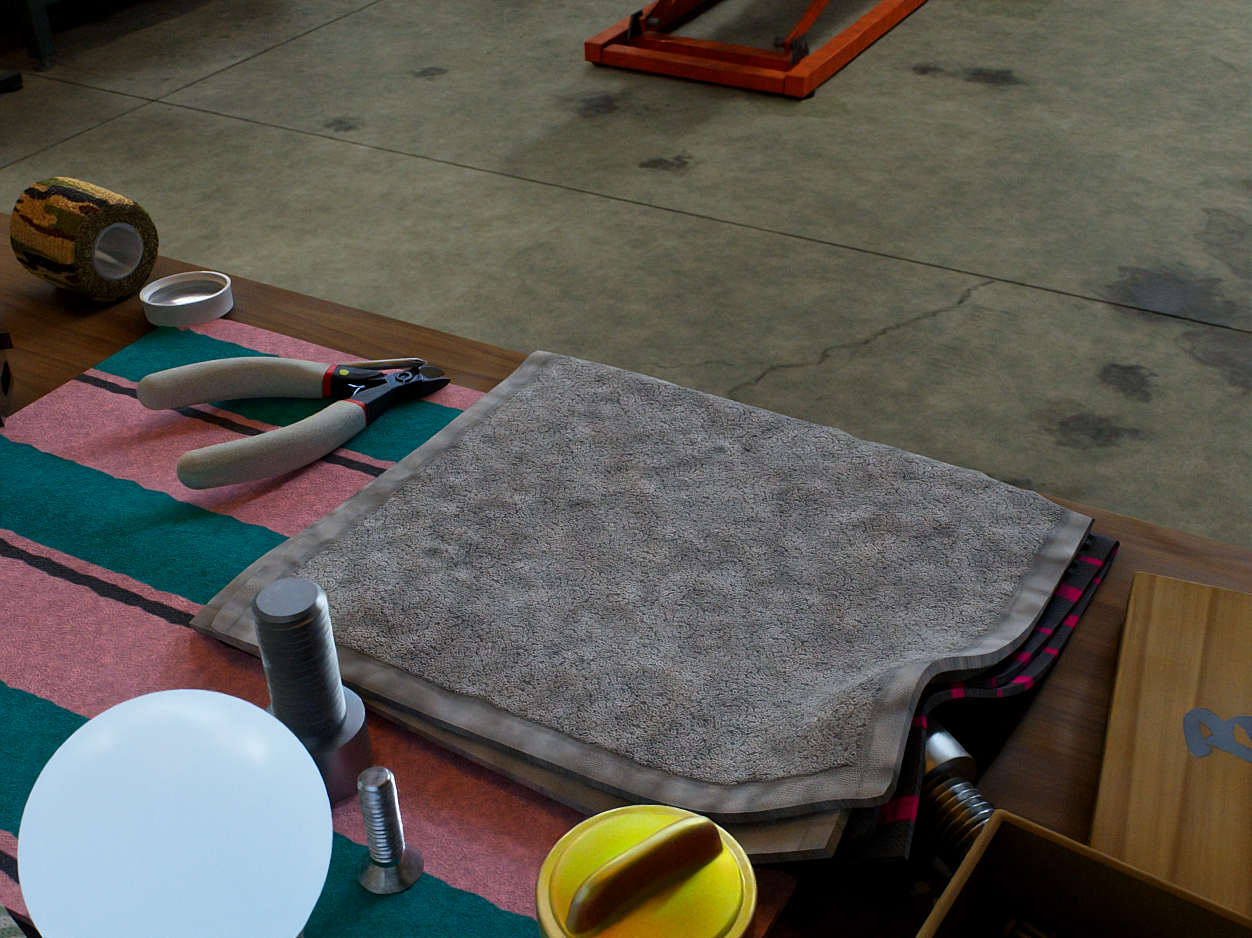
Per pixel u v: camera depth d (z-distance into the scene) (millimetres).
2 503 539
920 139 3185
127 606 490
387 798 376
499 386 581
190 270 707
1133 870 330
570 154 3152
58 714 447
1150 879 328
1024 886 351
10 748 436
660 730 417
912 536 494
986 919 365
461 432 552
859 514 505
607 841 351
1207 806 389
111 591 496
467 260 2736
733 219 2863
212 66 3671
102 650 472
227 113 3396
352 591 469
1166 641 443
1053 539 495
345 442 571
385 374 596
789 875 391
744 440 544
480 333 2502
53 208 659
